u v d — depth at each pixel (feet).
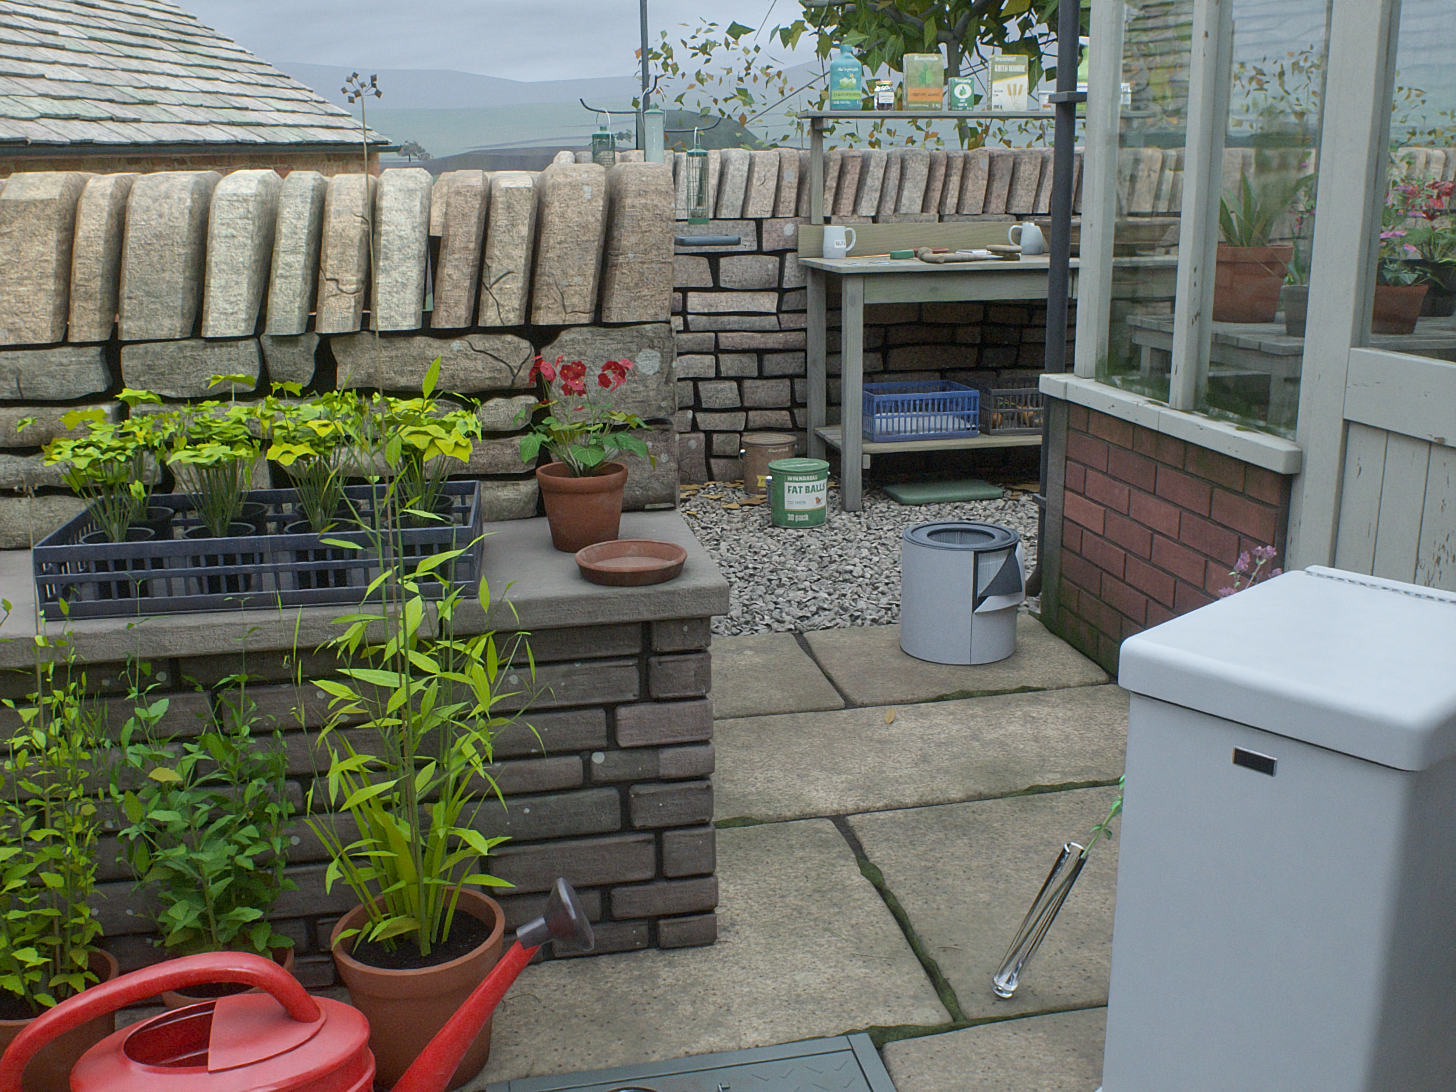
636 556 6.518
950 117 16.226
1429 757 3.956
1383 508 7.232
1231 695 4.343
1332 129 7.421
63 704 5.795
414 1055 5.508
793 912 7.021
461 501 6.804
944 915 6.976
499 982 4.743
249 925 6.232
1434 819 4.211
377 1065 5.606
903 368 17.351
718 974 6.465
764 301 16.790
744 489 16.692
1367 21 7.014
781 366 17.008
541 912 6.483
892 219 16.803
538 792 6.362
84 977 5.665
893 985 6.363
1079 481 10.700
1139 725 4.670
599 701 6.265
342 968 5.457
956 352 17.413
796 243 16.671
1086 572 10.686
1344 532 7.578
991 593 10.433
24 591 6.147
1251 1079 4.588
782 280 16.788
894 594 12.458
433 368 5.522
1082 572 10.757
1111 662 10.339
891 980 6.404
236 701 5.925
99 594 5.710
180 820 5.386
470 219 6.924
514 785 6.273
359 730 6.090
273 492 6.650
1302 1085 4.444
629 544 6.523
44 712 5.770
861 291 14.959
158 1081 4.326
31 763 5.488
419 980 5.342
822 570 13.246
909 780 8.546
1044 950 6.637
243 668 5.608
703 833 6.535
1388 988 4.220
